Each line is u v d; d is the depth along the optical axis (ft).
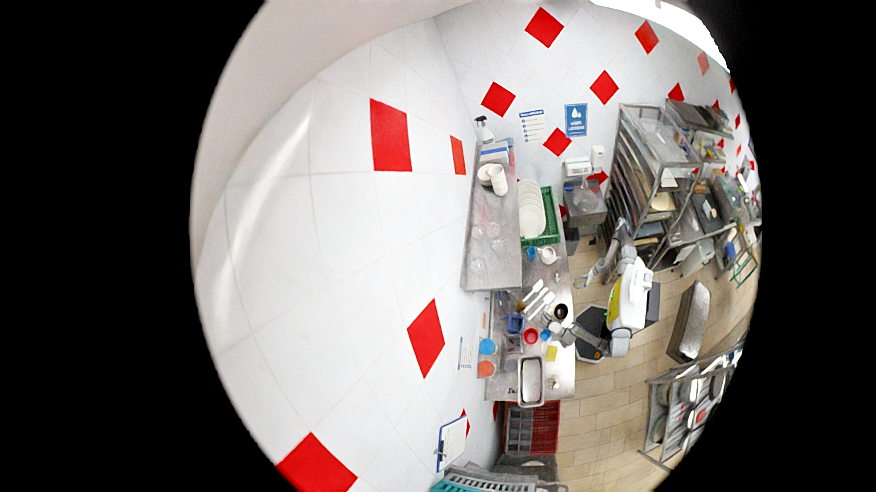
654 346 4.498
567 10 2.344
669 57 1.955
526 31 2.940
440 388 2.142
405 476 1.038
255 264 0.520
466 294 3.419
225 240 0.321
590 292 6.733
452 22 2.918
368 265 1.430
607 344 3.343
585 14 2.276
